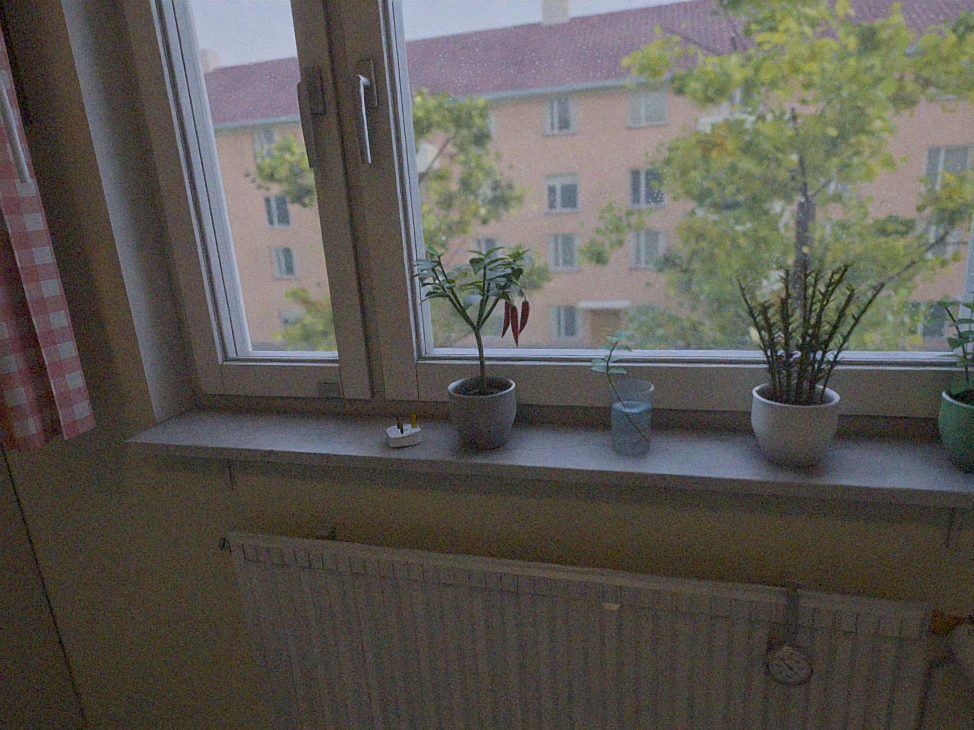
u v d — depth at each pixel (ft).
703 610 2.791
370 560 3.231
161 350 3.770
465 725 3.381
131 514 4.016
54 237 3.551
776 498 2.839
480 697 3.292
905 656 2.621
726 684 2.870
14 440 3.144
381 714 3.521
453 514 3.342
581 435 3.138
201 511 3.840
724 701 2.893
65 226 3.507
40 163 3.432
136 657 4.411
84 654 4.564
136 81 3.498
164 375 3.795
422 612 3.232
